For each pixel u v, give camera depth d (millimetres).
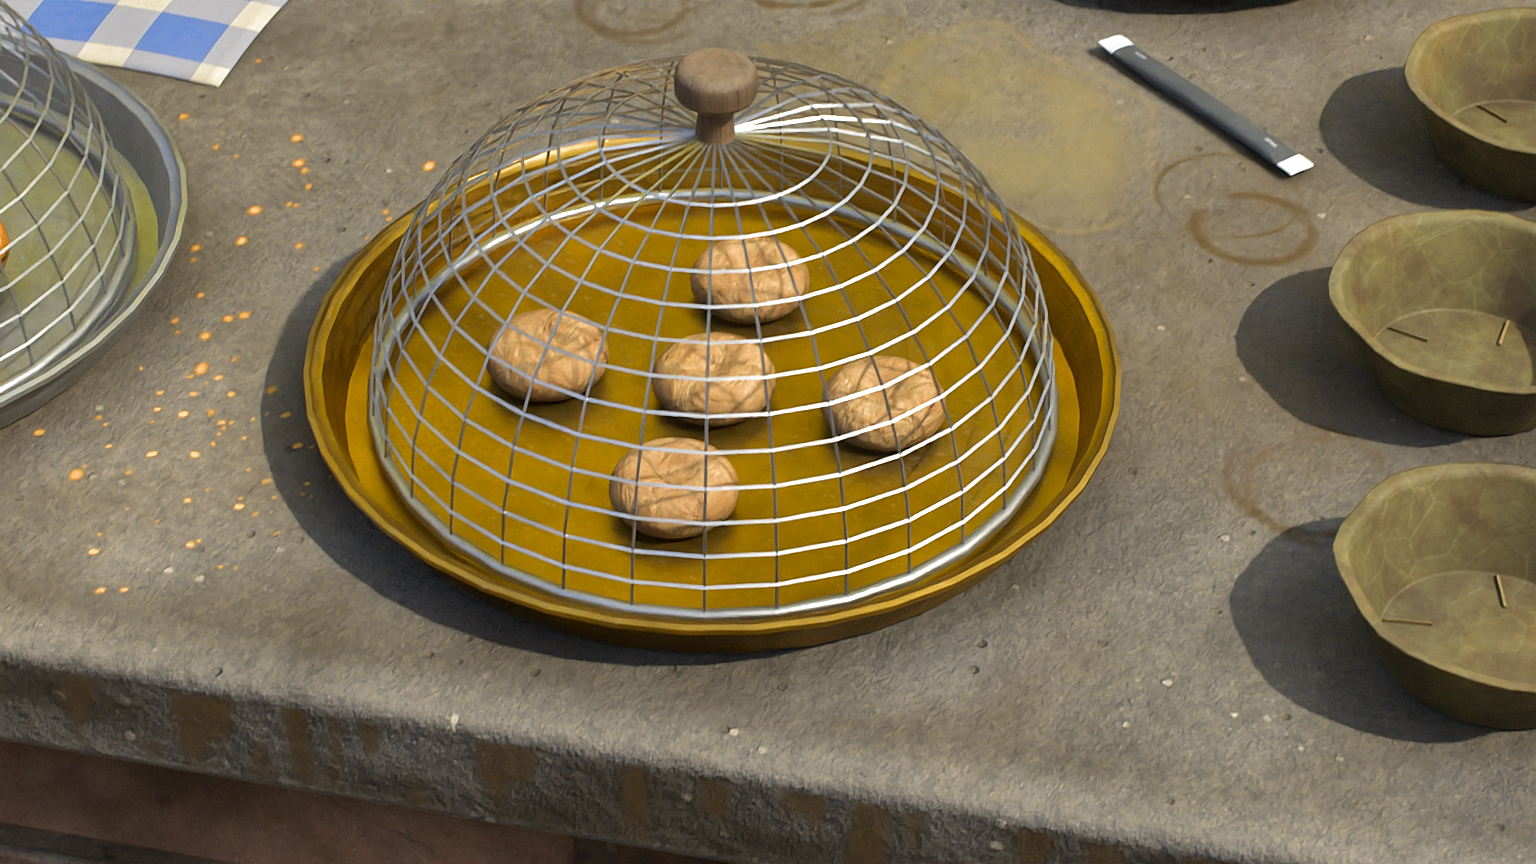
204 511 933
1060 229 1064
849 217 1054
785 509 934
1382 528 900
